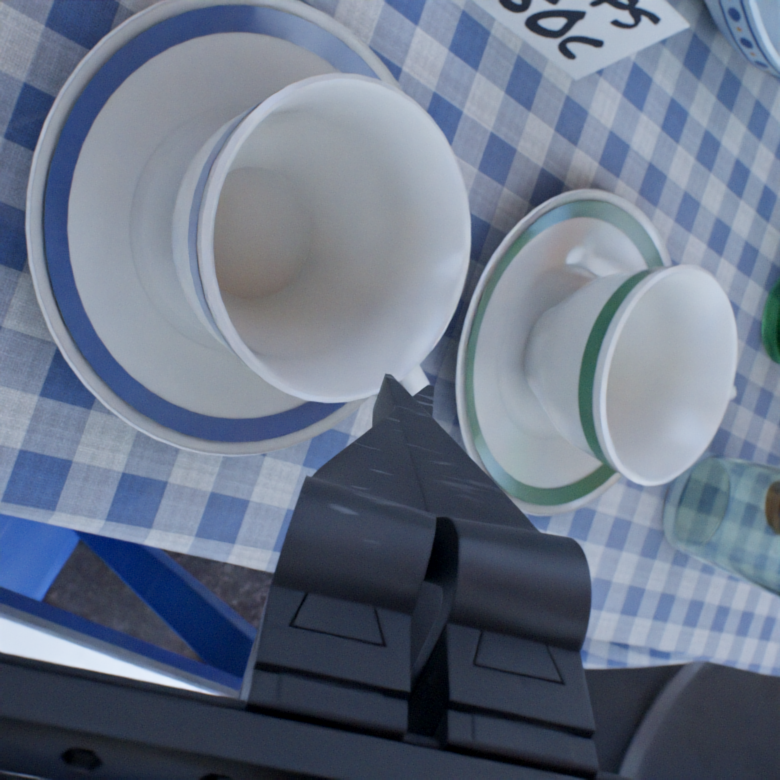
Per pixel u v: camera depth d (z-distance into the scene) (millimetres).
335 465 138
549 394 331
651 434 362
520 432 365
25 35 226
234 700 101
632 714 993
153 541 278
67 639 365
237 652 613
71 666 99
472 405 333
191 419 261
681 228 417
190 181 218
